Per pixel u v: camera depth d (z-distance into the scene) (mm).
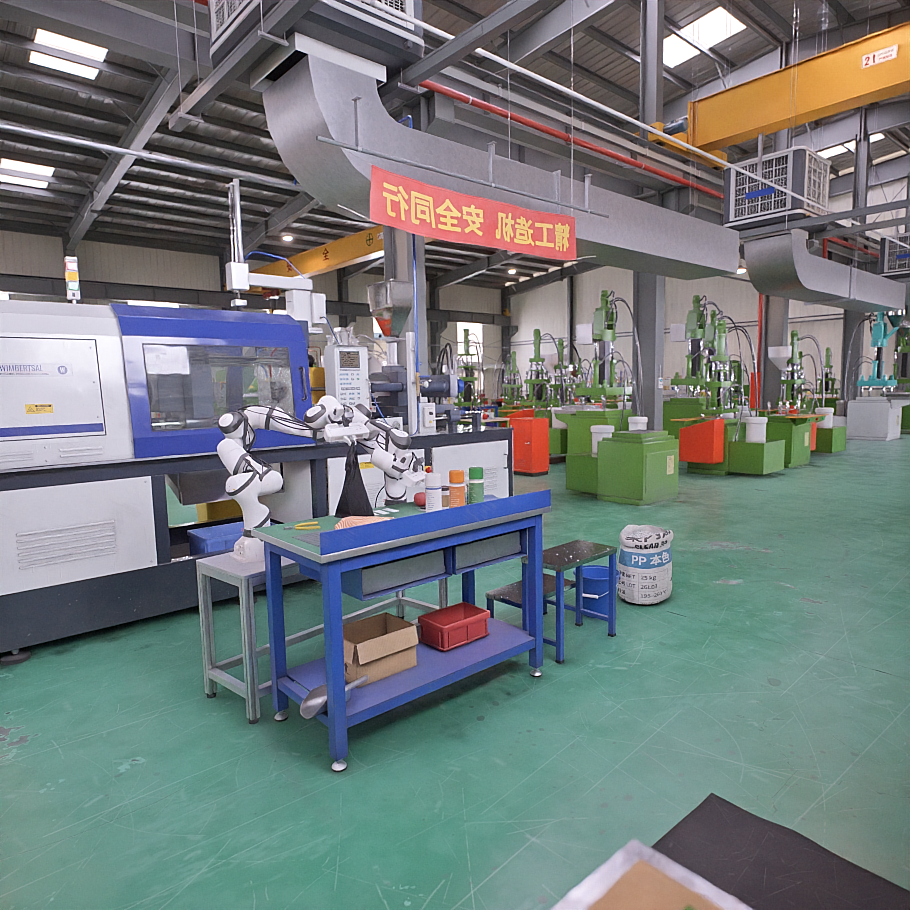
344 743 2291
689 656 3189
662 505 7048
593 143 8691
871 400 13782
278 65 4232
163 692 2918
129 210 19586
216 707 2771
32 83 12765
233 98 13886
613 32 12740
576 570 3583
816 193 8734
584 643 3372
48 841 1964
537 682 2944
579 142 7812
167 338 3658
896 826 1957
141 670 3152
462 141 8229
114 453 3481
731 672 3006
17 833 2003
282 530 2543
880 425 13610
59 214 19371
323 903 1708
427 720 2629
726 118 9717
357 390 4496
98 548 3478
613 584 3414
